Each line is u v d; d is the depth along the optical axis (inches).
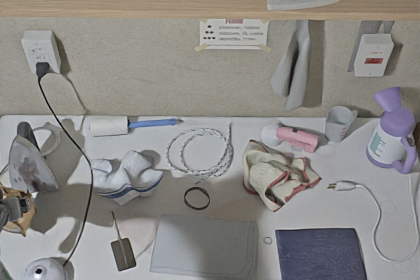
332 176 65.35
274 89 62.06
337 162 66.45
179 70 65.07
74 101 69.27
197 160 66.41
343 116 71.25
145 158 63.45
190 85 67.04
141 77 65.98
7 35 60.96
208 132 68.37
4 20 59.35
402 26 59.94
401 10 48.41
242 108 70.24
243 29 60.07
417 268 59.09
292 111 70.60
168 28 60.15
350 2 48.91
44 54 60.83
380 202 63.48
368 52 60.47
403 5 48.76
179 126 69.19
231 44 61.74
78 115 70.18
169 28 60.15
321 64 64.28
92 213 62.34
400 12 48.27
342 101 69.10
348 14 48.29
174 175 65.22
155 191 64.00
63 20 59.34
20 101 69.36
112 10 48.08
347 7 48.55
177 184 64.54
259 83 66.71
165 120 67.91
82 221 61.78
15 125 69.03
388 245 60.53
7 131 68.52
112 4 48.47
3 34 60.85
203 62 64.07
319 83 66.66
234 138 68.25
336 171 65.74
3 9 48.02
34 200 63.19
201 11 48.12
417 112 70.63
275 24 59.74
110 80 66.35
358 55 62.08
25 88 67.50
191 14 48.33
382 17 48.53
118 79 66.23
